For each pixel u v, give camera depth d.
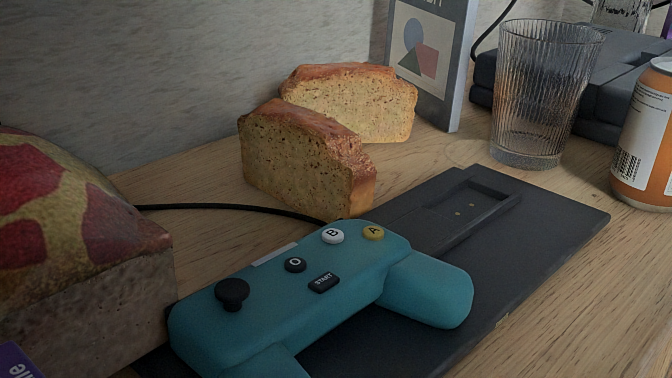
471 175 0.500
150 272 0.297
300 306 0.301
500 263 0.404
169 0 0.522
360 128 0.587
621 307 0.389
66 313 0.267
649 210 0.502
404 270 0.340
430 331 0.341
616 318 0.379
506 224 0.449
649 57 0.721
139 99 0.535
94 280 0.273
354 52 0.729
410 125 0.595
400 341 0.332
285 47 0.642
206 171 0.523
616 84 0.600
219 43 0.577
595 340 0.360
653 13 1.031
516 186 0.504
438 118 0.636
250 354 0.275
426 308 0.334
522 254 0.415
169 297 0.311
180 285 0.384
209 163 0.537
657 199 0.490
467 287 0.333
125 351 0.298
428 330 0.341
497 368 0.335
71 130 0.498
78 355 0.277
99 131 0.517
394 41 0.686
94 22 0.480
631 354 0.351
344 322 0.343
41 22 0.450
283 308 0.298
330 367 0.312
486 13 0.927
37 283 0.252
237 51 0.597
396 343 0.331
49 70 0.467
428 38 0.628
